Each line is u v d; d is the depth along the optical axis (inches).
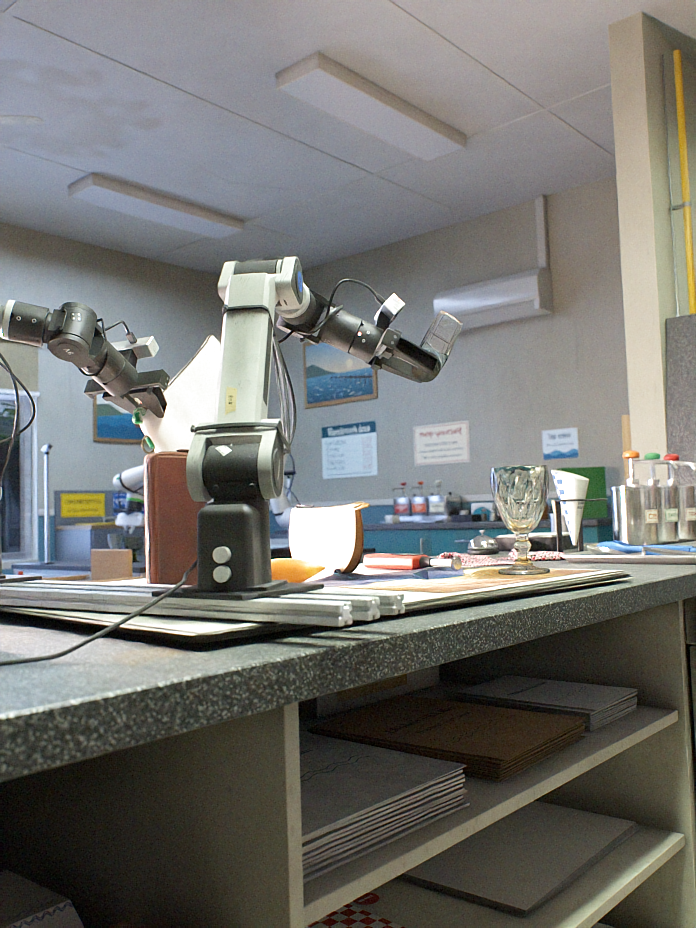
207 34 145.96
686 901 56.44
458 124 183.12
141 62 154.18
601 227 215.91
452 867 51.49
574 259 220.67
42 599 39.75
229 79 161.20
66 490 241.46
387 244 263.07
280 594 33.31
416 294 254.94
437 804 38.55
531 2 139.77
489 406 236.68
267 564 34.61
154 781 34.26
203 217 226.66
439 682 68.20
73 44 147.30
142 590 38.05
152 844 34.23
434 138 182.62
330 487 276.25
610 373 213.19
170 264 275.65
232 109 173.08
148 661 27.99
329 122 180.23
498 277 235.92
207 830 31.96
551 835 56.01
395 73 160.99
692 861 56.25
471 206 232.81
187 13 139.71
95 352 49.88
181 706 24.73
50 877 39.40
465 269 243.37
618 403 211.56
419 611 39.60
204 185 212.05
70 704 22.10
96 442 250.55
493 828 57.58
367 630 33.72
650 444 139.96
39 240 241.19
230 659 27.86
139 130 181.02
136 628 32.12
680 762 56.97
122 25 142.48
